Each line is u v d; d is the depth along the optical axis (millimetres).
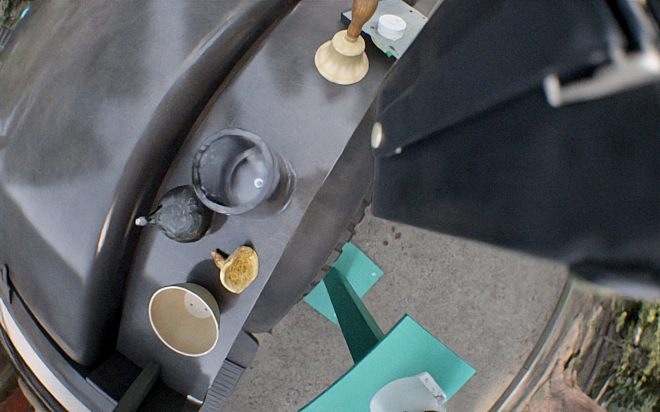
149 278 296
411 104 71
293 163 322
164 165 276
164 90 224
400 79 93
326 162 329
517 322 1731
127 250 266
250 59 304
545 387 1923
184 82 234
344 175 449
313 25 314
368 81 332
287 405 1428
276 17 298
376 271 1453
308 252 451
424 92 62
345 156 448
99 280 217
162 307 260
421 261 1510
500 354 1727
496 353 1714
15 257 148
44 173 175
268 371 1395
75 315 190
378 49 332
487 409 1800
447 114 51
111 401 185
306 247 447
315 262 463
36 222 170
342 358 1466
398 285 1495
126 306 289
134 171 227
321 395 421
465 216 50
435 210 64
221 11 232
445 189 58
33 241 167
